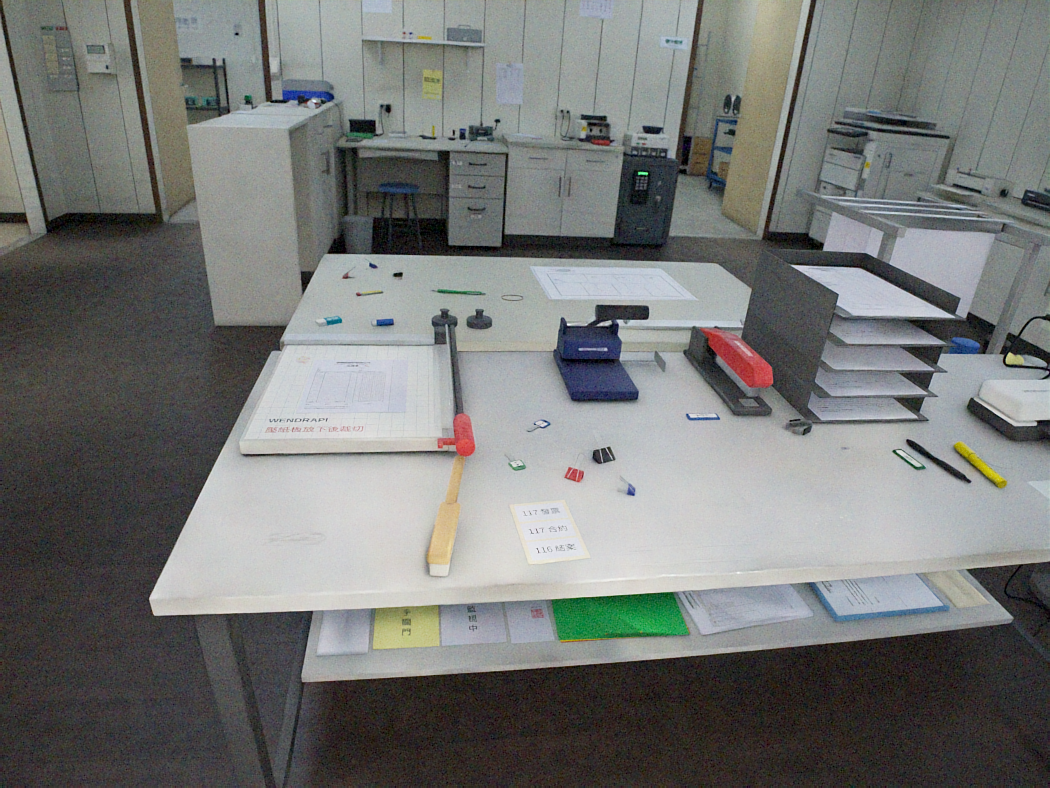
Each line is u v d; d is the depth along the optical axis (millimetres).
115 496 2029
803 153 5596
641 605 1510
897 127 4829
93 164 4862
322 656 1325
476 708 1451
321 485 936
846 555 868
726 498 971
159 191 5036
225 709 859
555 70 5030
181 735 1333
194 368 2869
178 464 2211
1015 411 1175
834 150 5327
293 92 4565
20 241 4494
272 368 1263
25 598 1624
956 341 2163
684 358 1436
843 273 1346
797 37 5234
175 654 1516
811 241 5982
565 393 1247
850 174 5127
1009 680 1587
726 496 976
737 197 6449
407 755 1338
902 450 1132
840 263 1414
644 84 5165
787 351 1275
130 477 2124
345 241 4516
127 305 3498
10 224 4897
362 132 4941
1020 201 4146
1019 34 4328
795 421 1179
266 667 1507
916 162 4966
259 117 3365
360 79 4870
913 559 868
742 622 1478
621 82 5136
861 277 1329
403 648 1360
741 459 1073
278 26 4631
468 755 1348
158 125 5044
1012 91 4417
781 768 1356
